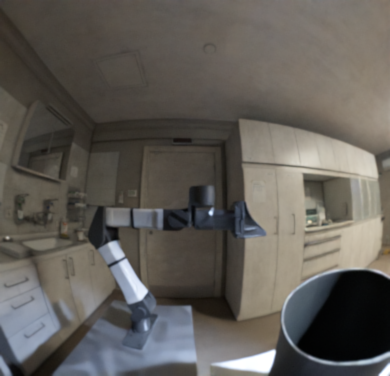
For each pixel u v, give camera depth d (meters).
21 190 0.804
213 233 1.956
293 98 1.425
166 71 1.207
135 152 2.055
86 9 0.345
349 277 0.176
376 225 1.483
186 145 2.110
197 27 0.739
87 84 1.180
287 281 1.296
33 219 0.903
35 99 0.781
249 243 1.337
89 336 0.263
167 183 2.014
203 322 1.278
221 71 1.206
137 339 0.312
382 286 0.083
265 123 1.533
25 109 0.688
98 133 2.037
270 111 1.763
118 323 0.381
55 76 0.878
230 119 2.051
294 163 1.486
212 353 0.810
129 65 1.069
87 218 1.870
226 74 1.240
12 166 0.673
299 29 0.548
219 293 1.820
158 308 0.524
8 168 0.624
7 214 0.602
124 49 0.878
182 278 1.845
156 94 1.535
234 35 0.789
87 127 1.859
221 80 1.327
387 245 1.603
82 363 0.138
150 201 1.968
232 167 1.793
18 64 0.357
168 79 1.317
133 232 1.899
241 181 1.488
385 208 1.898
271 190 1.423
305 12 0.359
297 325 0.179
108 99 1.506
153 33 0.770
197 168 2.067
